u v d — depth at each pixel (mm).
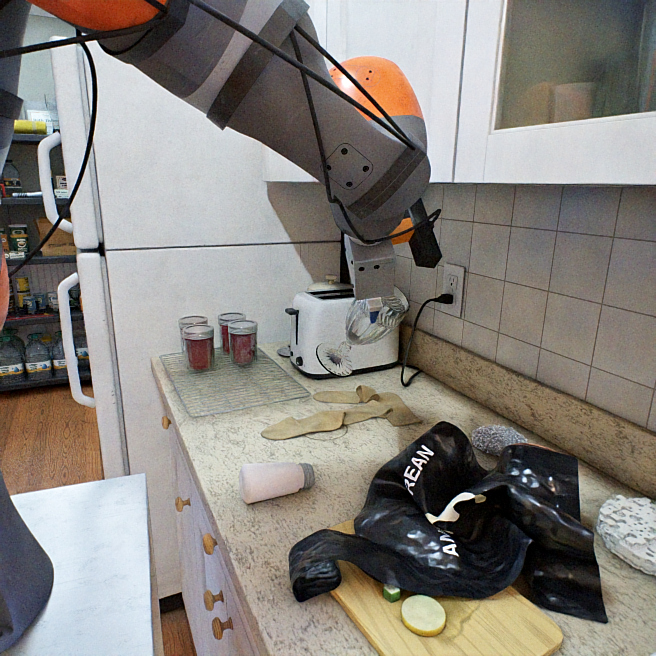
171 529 1552
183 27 386
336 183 519
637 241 752
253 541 663
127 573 666
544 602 568
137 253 1299
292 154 498
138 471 1456
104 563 683
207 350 1201
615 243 784
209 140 1302
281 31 420
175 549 1577
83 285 1265
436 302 1210
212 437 931
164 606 1626
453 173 662
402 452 710
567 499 632
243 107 459
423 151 510
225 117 460
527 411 969
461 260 1112
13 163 3245
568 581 595
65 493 834
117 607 613
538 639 512
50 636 572
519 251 960
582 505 748
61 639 569
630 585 599
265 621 542
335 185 522
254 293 1466
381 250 689
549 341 919
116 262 1283
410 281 1299
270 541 663
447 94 651
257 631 540
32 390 3376
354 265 685
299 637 524
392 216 587
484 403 1077
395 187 519
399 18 727
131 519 772
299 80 449
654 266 733
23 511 787
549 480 650
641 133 434
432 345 1222
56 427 2878
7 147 440
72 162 1184
